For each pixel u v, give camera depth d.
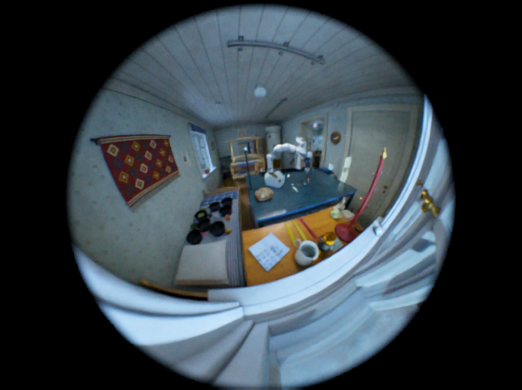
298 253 0.392
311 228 0.614
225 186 3.446
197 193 1.680
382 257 0.103
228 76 0.545
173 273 0.593
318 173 1.518
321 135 3.950
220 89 0.773
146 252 0.399
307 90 0.856
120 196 0.261
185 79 0.363
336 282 0.203
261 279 0.374
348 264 0.241
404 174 0.347
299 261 0.382
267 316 0.159
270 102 1.439
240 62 0.361
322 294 0.186
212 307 0.090
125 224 0.277
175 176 1.041
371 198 0.909
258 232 0.647
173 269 0.621
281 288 0.238
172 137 0.909
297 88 0.849
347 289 0.139
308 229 0.605
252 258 0.482
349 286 0.144
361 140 0.844
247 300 0.209
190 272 0.523
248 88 0.878
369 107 0.456
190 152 1.484
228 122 2.606
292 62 0.354
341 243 0.452
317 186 1.089
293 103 1.436
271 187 1.162
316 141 4.396
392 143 0.399
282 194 0.996
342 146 1.243
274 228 0.664
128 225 0.302
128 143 0.273
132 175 0.371
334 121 1.173
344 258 0.270
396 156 0.402
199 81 0.483
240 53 0.250
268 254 0.485
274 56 0.300
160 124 0.617
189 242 0.896
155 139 0.592
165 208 0.791
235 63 0.365
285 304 0.187
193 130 1.495
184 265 0.566
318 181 1.218
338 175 1.539
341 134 1.161
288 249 0.498
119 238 0.198
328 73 0.375
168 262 0.600
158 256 0.510
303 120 1.980
